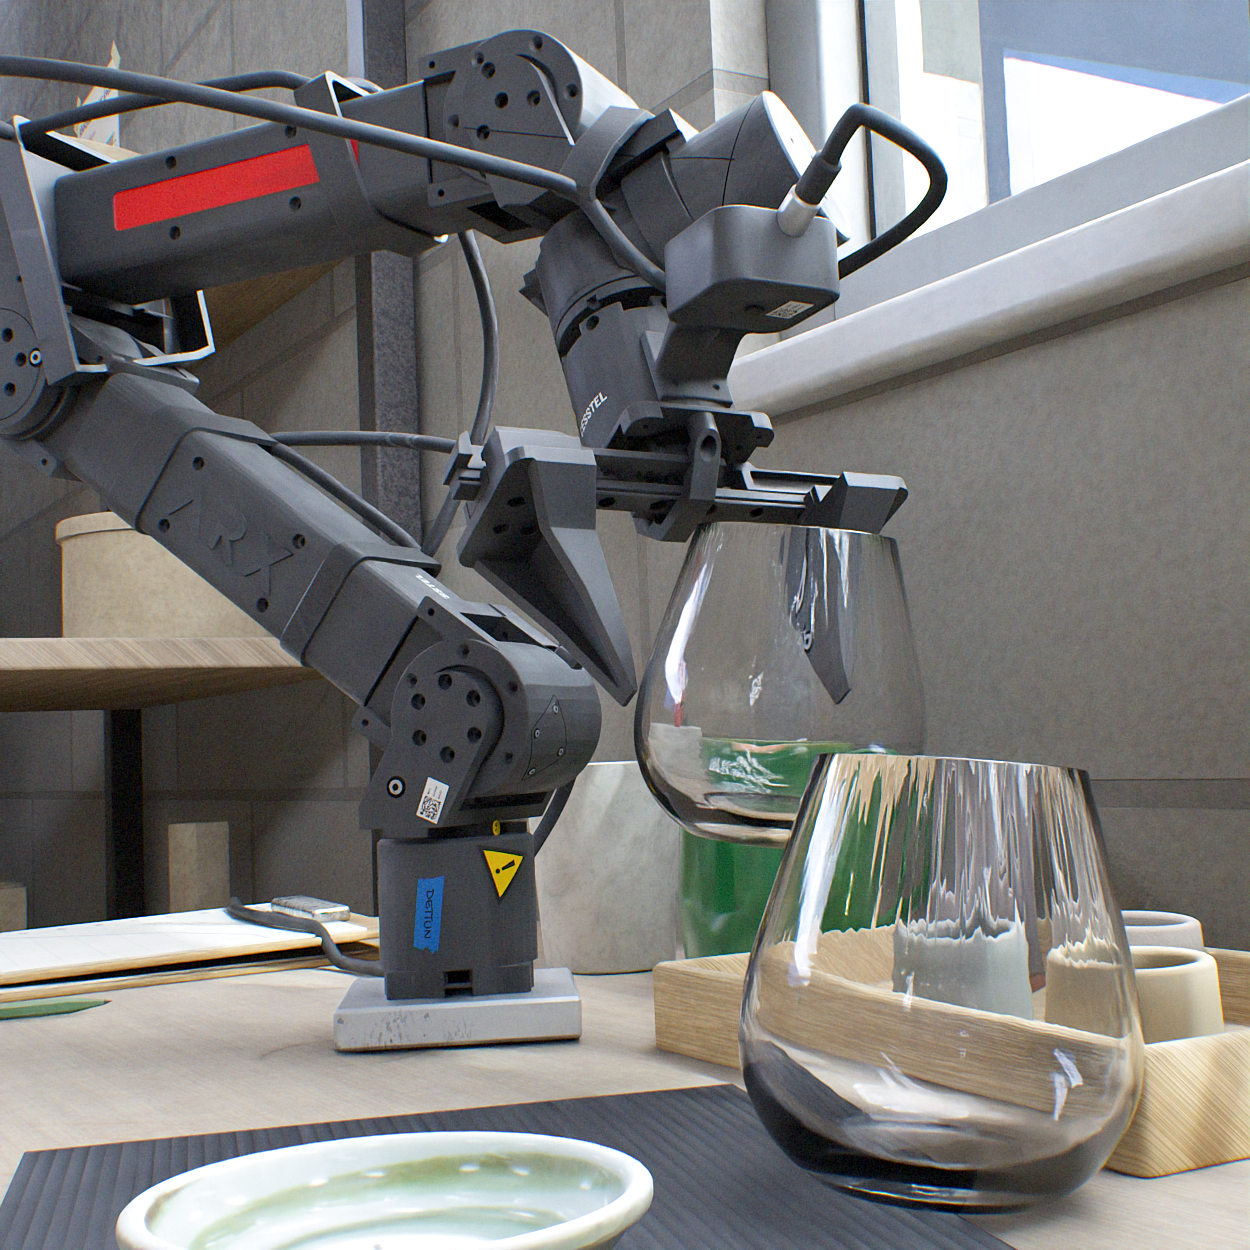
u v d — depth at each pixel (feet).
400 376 4.257
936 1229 1.192
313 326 5.017
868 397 2.799
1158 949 1.598
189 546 2.330
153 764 6.470
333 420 4.876
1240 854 2.157
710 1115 1.590
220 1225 1.100
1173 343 2.252
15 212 2.387
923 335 2.555
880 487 2.011
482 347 4.043
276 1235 1.116
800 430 2.959
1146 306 2.292
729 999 1.878
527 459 1.816
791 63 3.183
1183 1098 1.365
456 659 2.137
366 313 4.269
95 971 2.797
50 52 8.000
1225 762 2.178
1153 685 2.279
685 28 3.281
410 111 2.224
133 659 3.984
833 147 1.747
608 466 1.946
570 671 2.241
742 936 2.349
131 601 4.308
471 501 1.909
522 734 2.094
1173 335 2.253
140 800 6.455
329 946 2.943
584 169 2.043
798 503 2.071
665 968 2.005
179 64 6.200
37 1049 2.223
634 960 2.719
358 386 4.714
